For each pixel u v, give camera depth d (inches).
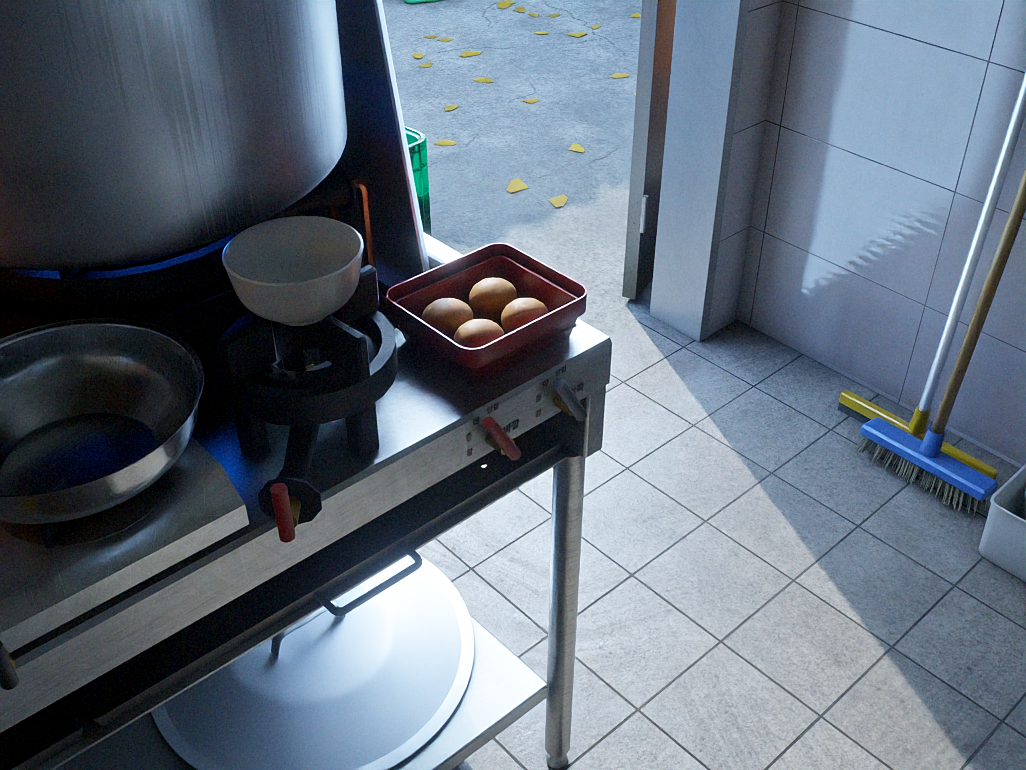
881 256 83.58
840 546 75.18
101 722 35.10
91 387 34.93
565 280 43.03
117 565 31.57
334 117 36.87
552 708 57.51
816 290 89.99
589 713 64.07
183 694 54.98
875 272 84.64
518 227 112.85
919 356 84.69
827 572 73.19
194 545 33.15
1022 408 79.39
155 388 34.60
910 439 80.28
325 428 38.67
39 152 29.80
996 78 70.55
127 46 28.91
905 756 61.40
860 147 80.94
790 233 89.60
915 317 83.47
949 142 75.13
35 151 29.76
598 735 62.82
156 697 36.31
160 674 36.91
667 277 95.24
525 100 140.60
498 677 56.67
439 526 43.04
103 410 34.68
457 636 58.45
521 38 160.82
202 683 55.18
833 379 91.10
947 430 85.50
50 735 34.85
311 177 35.89
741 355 93.98
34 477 32.12
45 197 30.63
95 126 29.76
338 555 41.54
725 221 89.53
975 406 82.54
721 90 81.93
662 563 73.99
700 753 61.77
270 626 38.85
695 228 90.14
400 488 38.35
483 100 141.06
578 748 62.11
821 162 84.24
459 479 45.07
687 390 89.91
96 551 31.48
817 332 91.80
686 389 90.02
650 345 95.25
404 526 42.82
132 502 32.49
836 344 90.73
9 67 28.25
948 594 71.45
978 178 74.57
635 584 72.44
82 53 28.51
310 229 36.83
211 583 34.02
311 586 40.24
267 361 35.88
